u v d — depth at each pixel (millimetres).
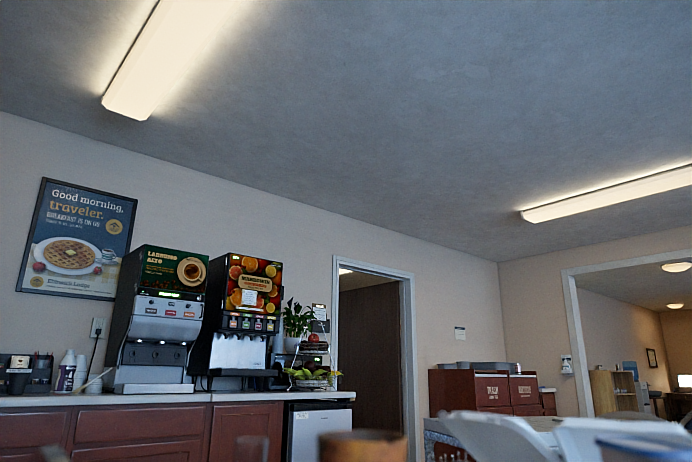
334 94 2491
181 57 2095
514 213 4258
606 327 8087
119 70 2268
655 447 679
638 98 2494
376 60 2219
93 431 2142
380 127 2816
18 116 2740
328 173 3464
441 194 3836
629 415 1367
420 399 4505
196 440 2443
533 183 3598
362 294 5252
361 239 4460
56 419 2058
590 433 922
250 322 2889
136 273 2561
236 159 3257
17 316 2518
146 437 2285
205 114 2698
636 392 7594
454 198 3918
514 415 4512
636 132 2837
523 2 1866
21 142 2720
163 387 2453
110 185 3004
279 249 3787
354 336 5207
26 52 2193
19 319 2521
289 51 2165
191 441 2424
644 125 2758
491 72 2296
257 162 3299
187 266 2694
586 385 4984
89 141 2978
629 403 7495
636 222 4462
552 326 5343
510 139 2939
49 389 2396
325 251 4117
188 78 2371
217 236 3436
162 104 2603
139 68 2174
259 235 3687
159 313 2527
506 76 2325
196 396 2471
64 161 2852
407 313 4726
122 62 2256
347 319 5362
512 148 3053
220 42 2112
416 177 3515
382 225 4641
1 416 1935
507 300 5852
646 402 7703
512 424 755
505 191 3758
